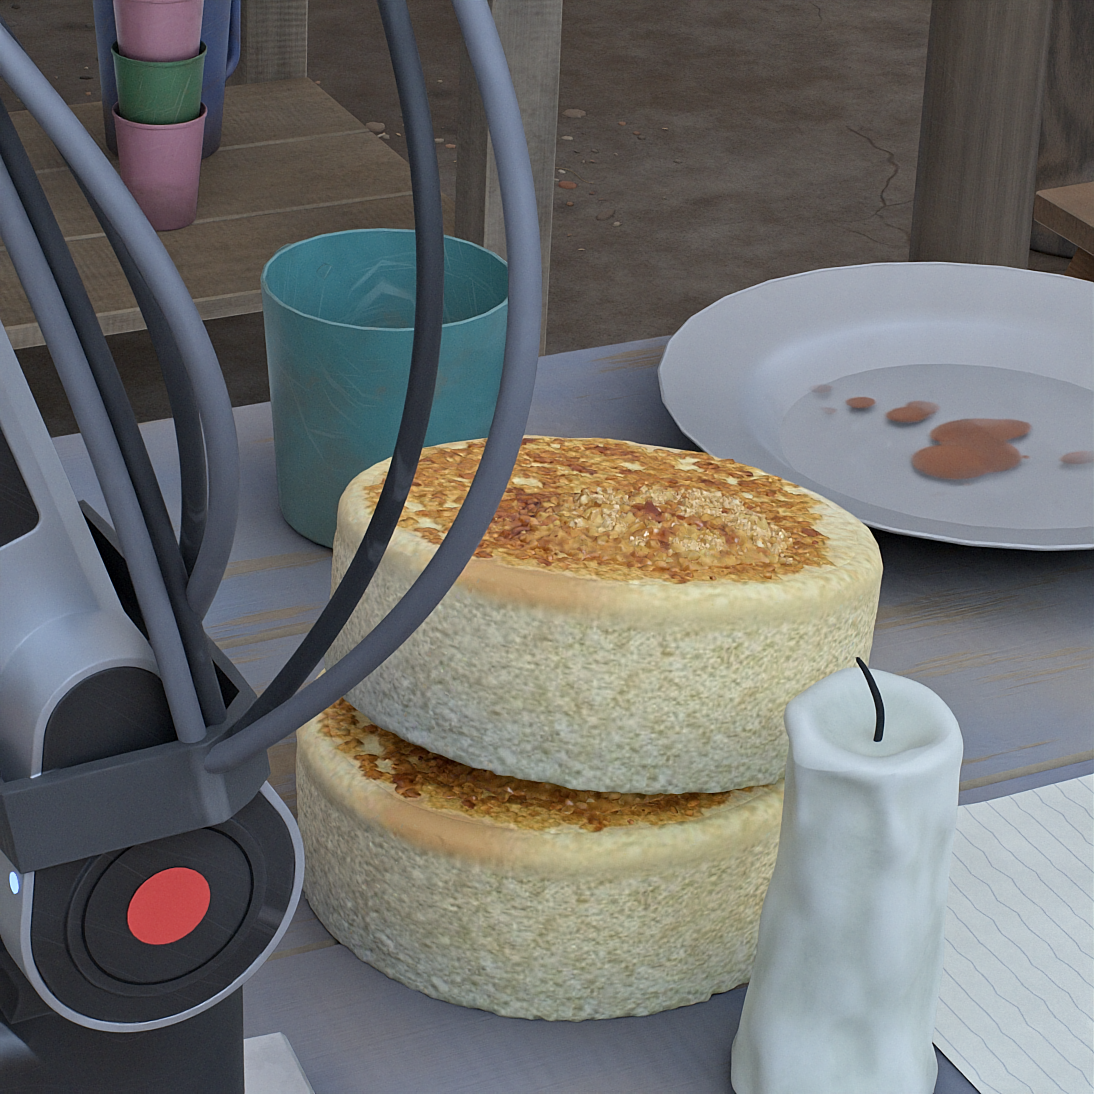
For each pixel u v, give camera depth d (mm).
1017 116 2434
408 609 568
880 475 1146
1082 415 1201
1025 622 1060
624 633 806
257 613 1037
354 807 849
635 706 812
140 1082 677
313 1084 818
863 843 770
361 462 1055
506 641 812
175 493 1110
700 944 850
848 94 3684
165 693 618
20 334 2469
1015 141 2443
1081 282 1259
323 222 2689
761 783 834
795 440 1168
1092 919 903
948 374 1228
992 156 2443
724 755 824
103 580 635
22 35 3707
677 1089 824
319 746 871
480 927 838
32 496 615
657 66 3734
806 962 790
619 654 808
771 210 3347
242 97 2948
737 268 3201
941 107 2445
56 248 573
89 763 620
